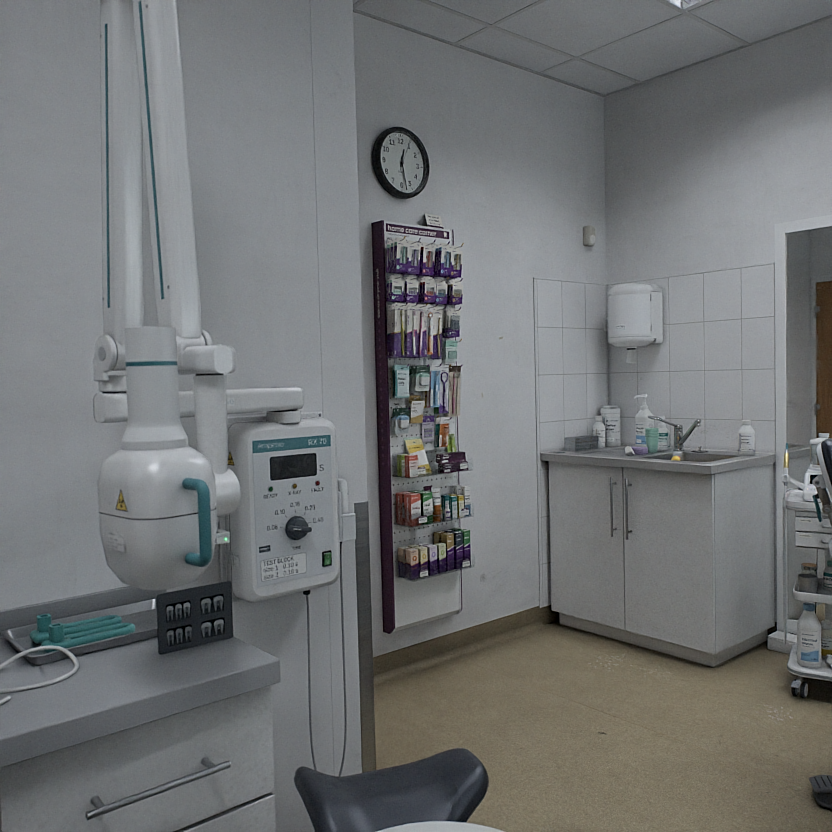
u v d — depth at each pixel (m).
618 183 4.393
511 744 2.842
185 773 1.155
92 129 1.469
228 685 1.173
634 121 4.295
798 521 3.132
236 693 1.181
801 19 3.525
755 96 3.780
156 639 1.339
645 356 4.305
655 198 4.220
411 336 3.377
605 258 4.476
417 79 3.560
